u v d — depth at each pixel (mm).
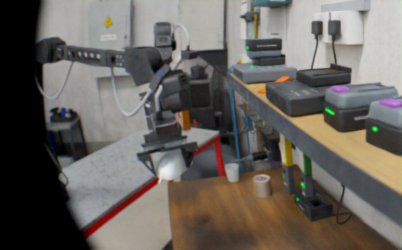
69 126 1726
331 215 843
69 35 1959
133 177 812
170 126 420
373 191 304
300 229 767
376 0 731
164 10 2684
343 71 681
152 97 494
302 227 778
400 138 374
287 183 957
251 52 933
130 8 2315
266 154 1311
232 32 2293
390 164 355
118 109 2429
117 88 2415
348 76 657
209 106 2060
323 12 910
